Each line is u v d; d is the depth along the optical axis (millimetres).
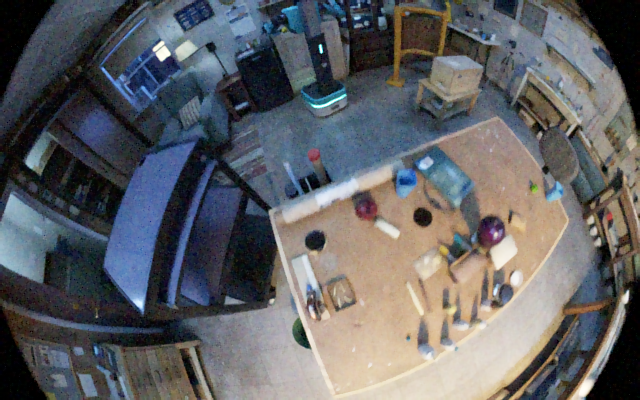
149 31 967
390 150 1618
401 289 513
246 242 1335
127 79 1304
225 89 1900
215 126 1732
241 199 896
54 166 691
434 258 521
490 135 644
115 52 861
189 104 1803
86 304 378
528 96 1255
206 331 1270
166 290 463
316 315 472
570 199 797
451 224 551
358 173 716
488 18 1024
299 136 1936
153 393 473
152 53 1263
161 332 1299
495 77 1705
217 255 807
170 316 443
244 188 899
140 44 1028
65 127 615
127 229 516
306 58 1863
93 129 1066
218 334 1245
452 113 1493
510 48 1062
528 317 670
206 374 1077
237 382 1026
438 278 494
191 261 826
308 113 2078
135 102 1561
